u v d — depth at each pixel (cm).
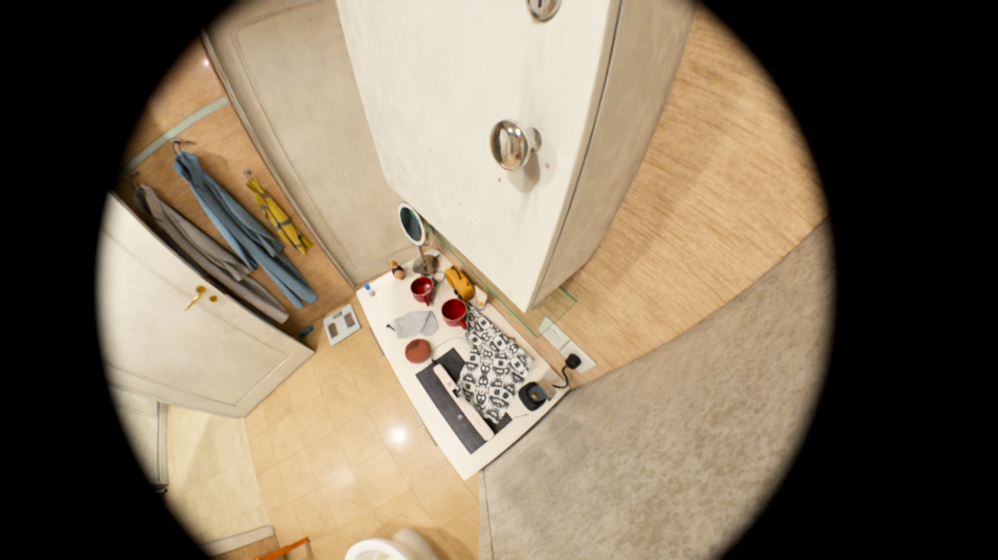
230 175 70.6
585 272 34.4
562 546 9.1
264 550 56.3
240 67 46.8
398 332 72.3
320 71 69.2
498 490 27.8
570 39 6.2
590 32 5.4
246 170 74.8
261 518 75.6
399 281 87.4
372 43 17.6
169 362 60.5
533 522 14.1
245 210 82.0
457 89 13.8
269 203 88.6
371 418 125.2
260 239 95.1
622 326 32.6
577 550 8.0
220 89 44.2
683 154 13.9
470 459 50.0
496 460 48.2
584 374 50.1
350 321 166.9
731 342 11.6
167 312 55.2
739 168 10.1
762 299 10.1
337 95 82.4
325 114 86.5
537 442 38.2
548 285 24.1
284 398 130.3
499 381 61.5
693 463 7.3
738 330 11.5
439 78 14.3
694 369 14.5
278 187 92.4
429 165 25.1
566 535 10.0
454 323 70.6
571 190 12.4
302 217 115.2
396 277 82.1
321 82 73.4
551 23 6.1
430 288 83.4
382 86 22.5
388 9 12.0
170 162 45.1
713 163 11.9
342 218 138.5
